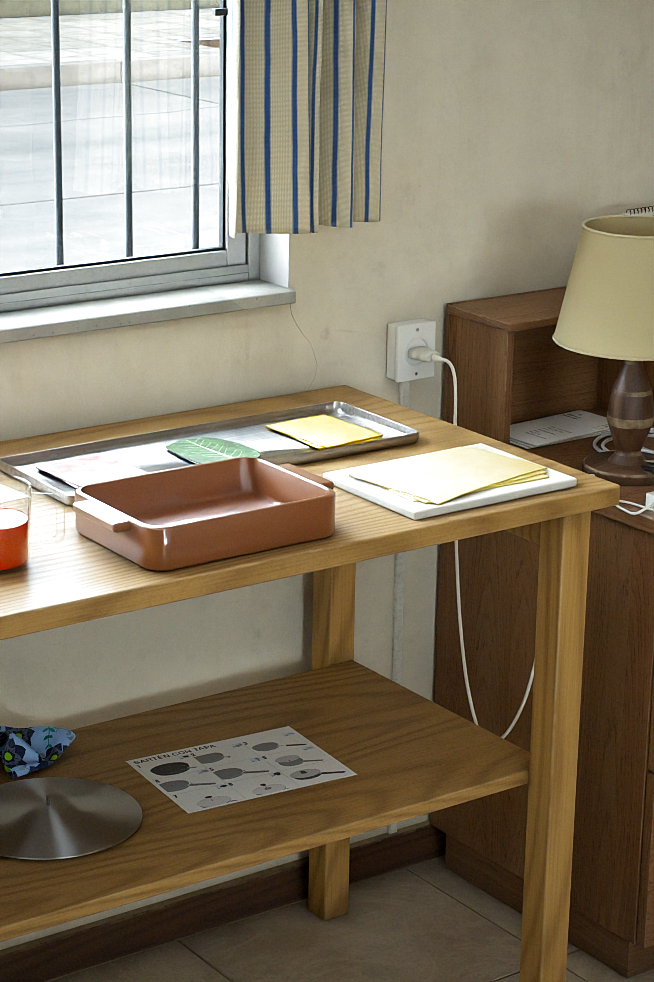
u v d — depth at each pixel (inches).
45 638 129.60
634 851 134.02
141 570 104.14
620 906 135.89
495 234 141.56
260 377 133.80
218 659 137.27
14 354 123.75
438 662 146.97
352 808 118.85
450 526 111.97
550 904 124.72
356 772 123.19
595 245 129.24
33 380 124.84
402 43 133.65
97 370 127.09
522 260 143.40
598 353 129.18
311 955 139.18
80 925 136.30
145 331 128.31
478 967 138.10
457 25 135.68
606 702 133.92
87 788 119.50
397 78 134.09
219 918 142.14
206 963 138.14
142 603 102.27
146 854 113.35
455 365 140.39
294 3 122.05
